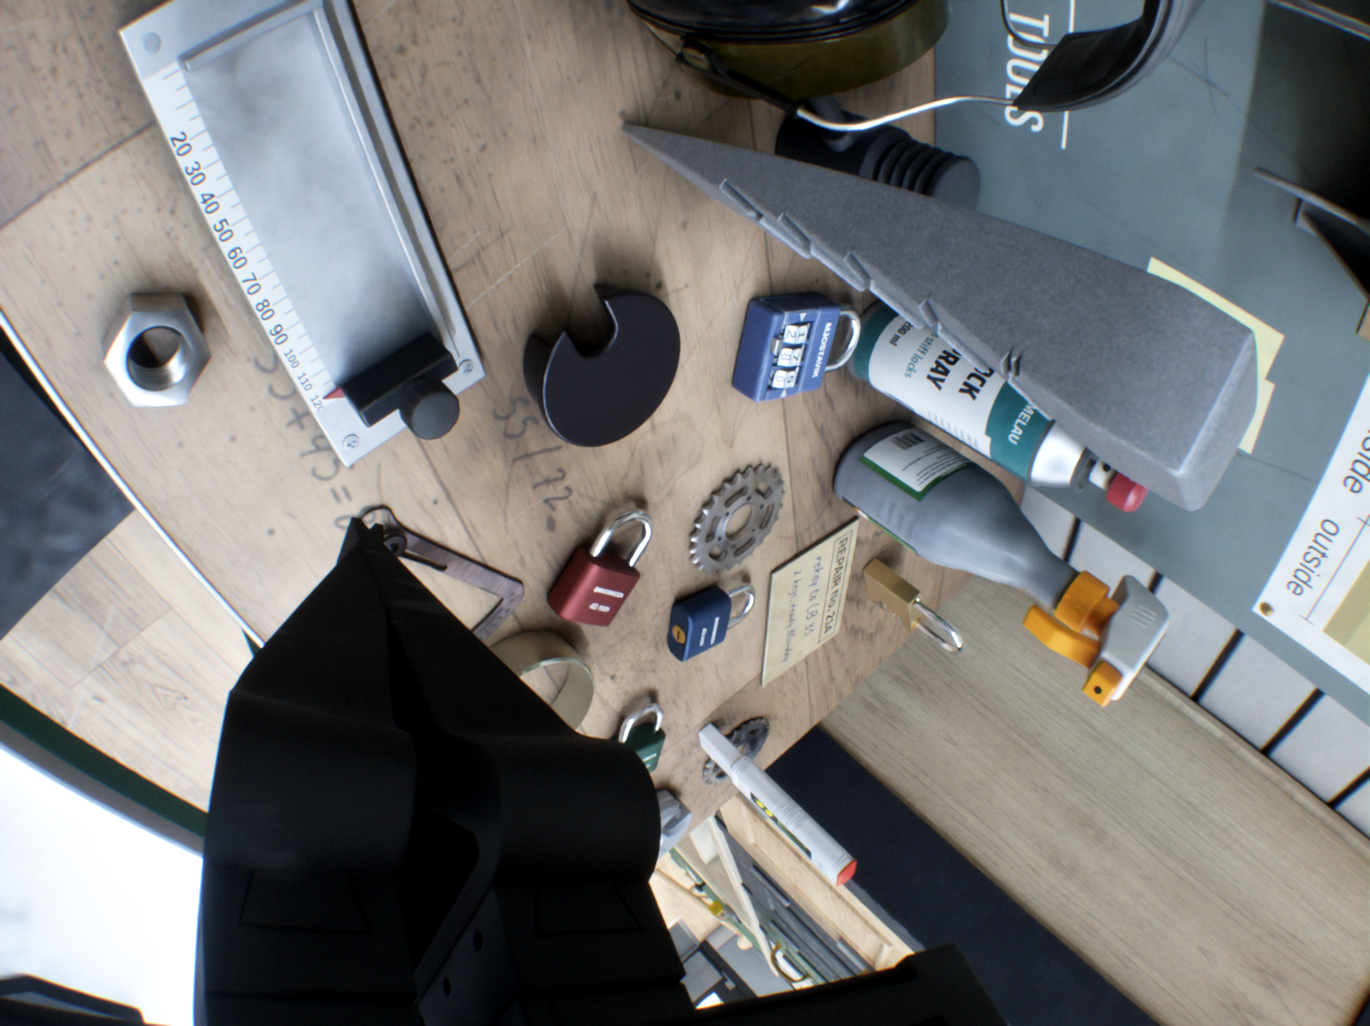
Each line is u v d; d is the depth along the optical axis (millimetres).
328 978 57
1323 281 267
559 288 305
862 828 726
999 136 368
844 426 496
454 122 239
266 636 294
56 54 143
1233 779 690
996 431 392
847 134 301
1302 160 245
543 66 247
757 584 528
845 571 598
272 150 198
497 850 75
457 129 241
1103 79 160
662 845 604
